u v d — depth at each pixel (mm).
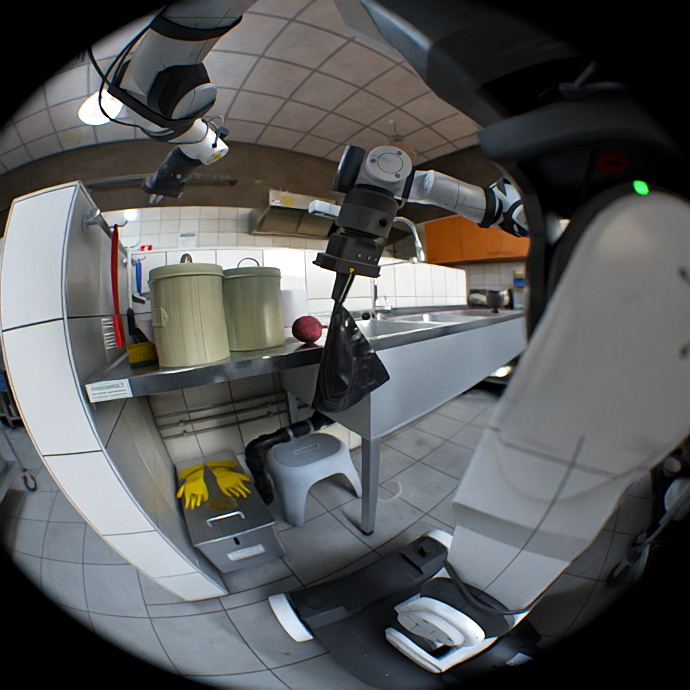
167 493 526
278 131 2405
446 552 447
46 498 427
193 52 61
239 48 700
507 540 91
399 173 278
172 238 2364
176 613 215
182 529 460
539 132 52
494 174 2483
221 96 1424
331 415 766
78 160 1223
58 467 195
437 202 339
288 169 3037
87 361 292
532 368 78
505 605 63
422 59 57
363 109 1990
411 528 736
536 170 95
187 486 651
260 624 270
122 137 1457
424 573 392
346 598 333
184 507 560
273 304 536
